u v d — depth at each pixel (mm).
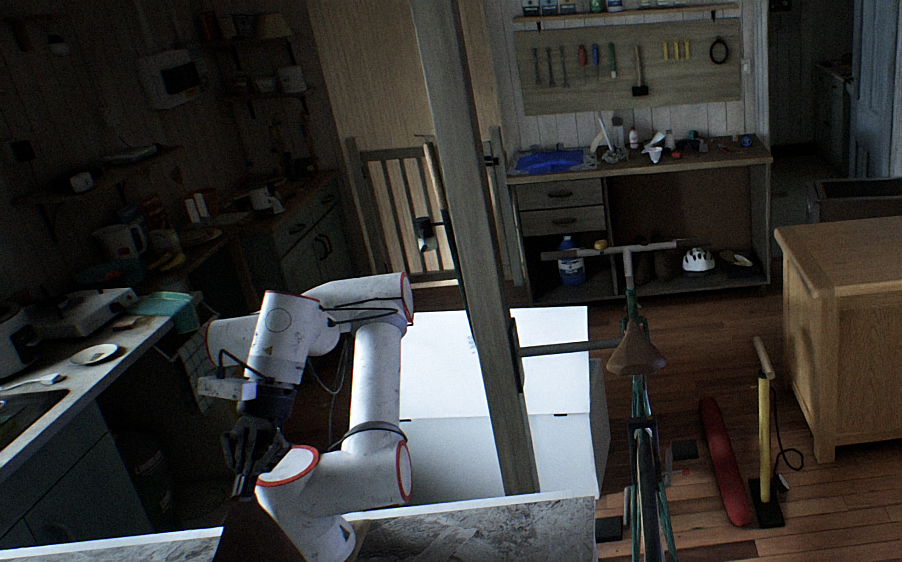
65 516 1995
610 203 4548
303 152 4248
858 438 3007
